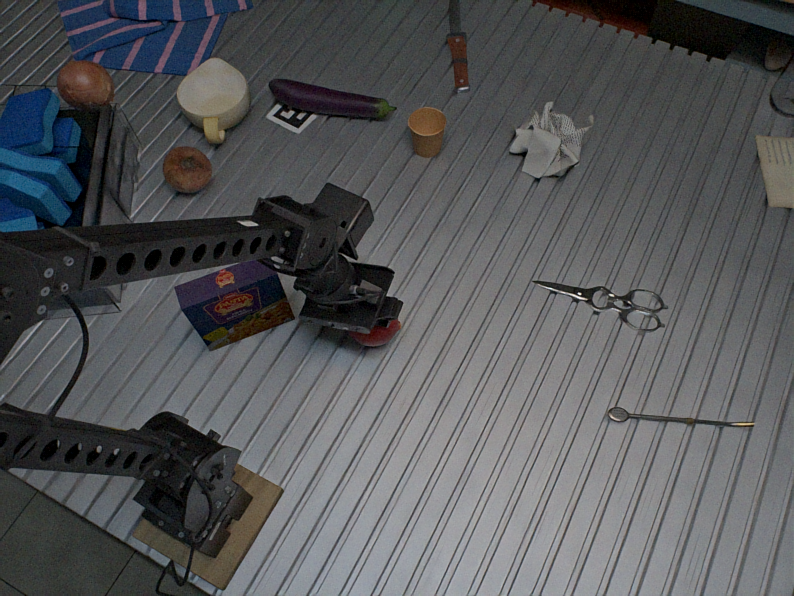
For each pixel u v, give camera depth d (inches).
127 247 17.89
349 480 33.66
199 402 35.80
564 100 45.41
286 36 49.01
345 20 50.37
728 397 35.74
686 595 30.81
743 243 39.71
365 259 39.83
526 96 45.66
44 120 36.24
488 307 38.09
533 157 41.76
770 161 42.51
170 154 40.42
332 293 31.29
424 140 41.64
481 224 40.78
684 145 43.33
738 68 46.45
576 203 41.36
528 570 31.48
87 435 19.99
